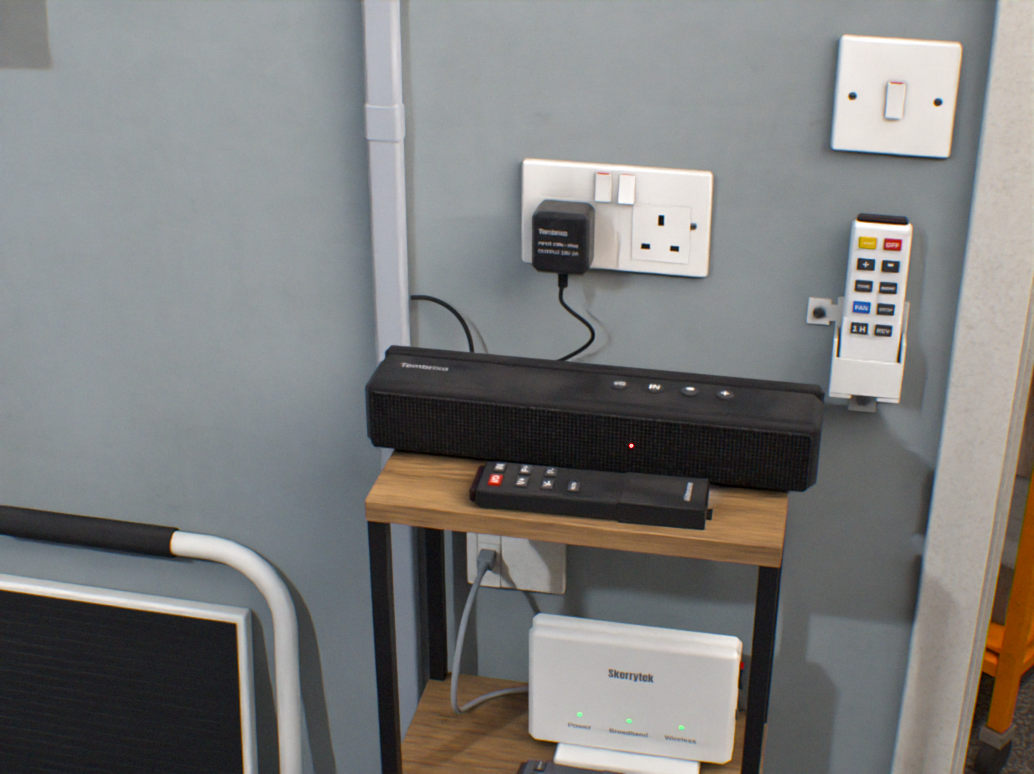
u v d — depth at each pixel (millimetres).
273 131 1252
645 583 1371
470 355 1233
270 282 1315
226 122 1257
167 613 1472
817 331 1233
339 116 1235
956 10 1101
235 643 1465
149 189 1299
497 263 1264
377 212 1248
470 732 1355
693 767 1301
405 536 1382
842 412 1259
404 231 1256
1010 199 1140
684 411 1154
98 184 1307
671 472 1166
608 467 1176
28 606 1500
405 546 1387
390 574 1195
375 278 1276
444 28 1185
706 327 1251
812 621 1354
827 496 1296
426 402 1183
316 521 1415
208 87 1247
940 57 1110
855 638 1352
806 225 1196
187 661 1481
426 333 1306
